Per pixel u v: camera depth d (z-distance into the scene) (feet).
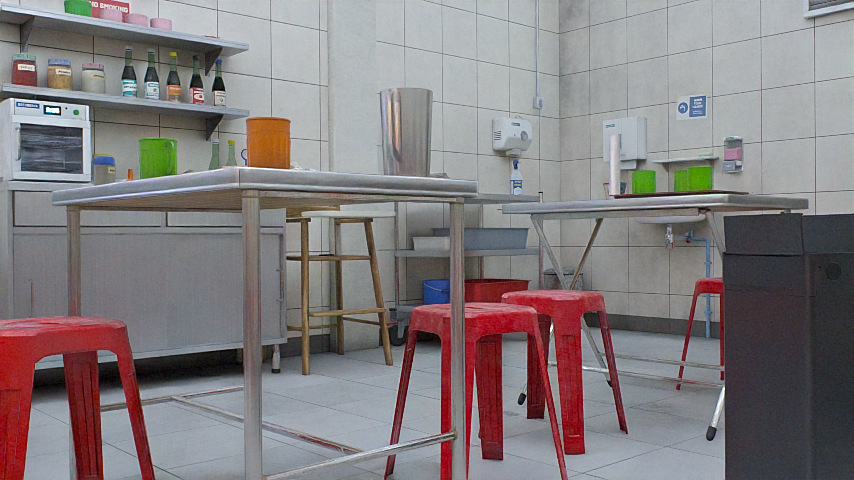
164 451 8.013
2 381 5.312
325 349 14.868
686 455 7.703
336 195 5.098
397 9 16.009
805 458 5.158
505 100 18.049
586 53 18.688
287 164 5.056
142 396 10.840
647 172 9.432
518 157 18.331
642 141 17.409
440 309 6.698
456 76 17.063
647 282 17.552
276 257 12.617
